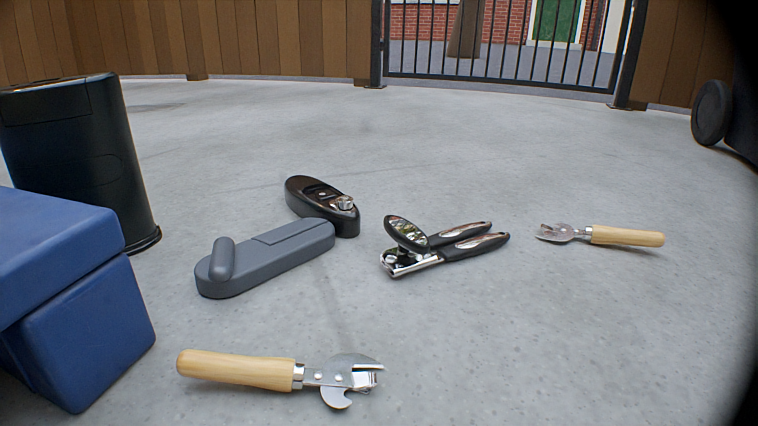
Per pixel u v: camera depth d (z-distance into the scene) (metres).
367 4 1.612
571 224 0.553
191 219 0.575
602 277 0.433
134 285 0.309
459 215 0.581
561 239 0.497
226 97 1.579
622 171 0.765
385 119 1.174
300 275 0.445
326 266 0.461
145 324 0.326
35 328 0.229
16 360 0.256
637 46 1.306
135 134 1.056
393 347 0.344
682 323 0.356
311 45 1.787
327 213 0.518
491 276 0.440
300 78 2.119
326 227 0.499
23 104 0.362
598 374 0.308
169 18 1.988
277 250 0.447
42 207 0.282
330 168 0.776
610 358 0.323
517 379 0.309
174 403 0.290
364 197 0.645
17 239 0.236
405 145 0.920
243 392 0.301
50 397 0.267
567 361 0.323
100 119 0.408
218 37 1.938
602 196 0.646
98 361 0.281
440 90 1.703
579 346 0.338
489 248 0.478
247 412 0.285
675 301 0.388
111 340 0.292
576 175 0.739
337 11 1.668
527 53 4.820
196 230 0.544
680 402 0.273
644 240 0.464
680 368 0.305
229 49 1.950
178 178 0.733
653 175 0.748
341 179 0.720
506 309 0.388
